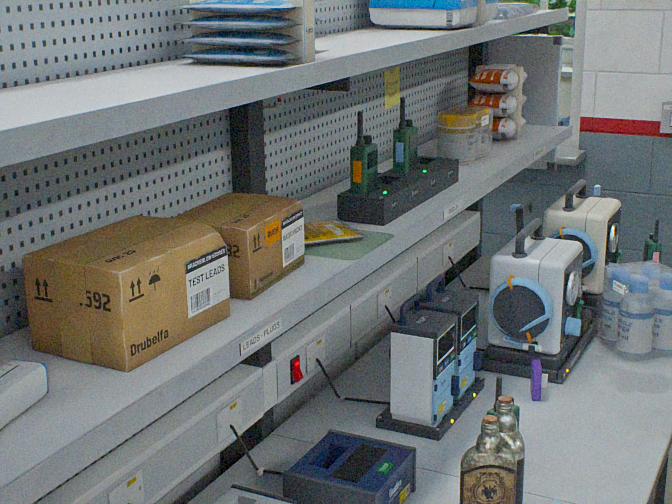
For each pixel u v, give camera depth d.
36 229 1.327
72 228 1.392
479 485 1.529
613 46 3.631
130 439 1.568
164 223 1.335
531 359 2.131
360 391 2.080
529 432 1.892
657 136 3.645
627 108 3.667
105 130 1.024
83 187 1.402
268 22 1.409
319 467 1.614
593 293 2.481
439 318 1.893
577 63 3.750
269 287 1.470
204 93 1.178
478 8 2.108
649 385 2.088
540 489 1.691
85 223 1.415
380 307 2.300
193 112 1.162
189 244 1.251
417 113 2.507
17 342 1.276
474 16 2.103
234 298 1.428
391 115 2.360
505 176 2.240
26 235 1.312
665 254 3.747
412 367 1.862
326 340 2.067
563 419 1.943
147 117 1.084
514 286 2.072
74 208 1.390
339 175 2.144
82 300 1.179
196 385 1.183
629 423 1.922
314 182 2.042
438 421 1.898
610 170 3.757
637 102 3.645
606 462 1.777
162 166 1.564
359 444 1.688
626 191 3.750
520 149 2.470
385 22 2.088
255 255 1.413
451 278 3.016
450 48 1.908
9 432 1.034
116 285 1.146
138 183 1.514
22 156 0.922
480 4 2.107
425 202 1.960
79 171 1.391
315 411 1.992
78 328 1.195
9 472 0.954
